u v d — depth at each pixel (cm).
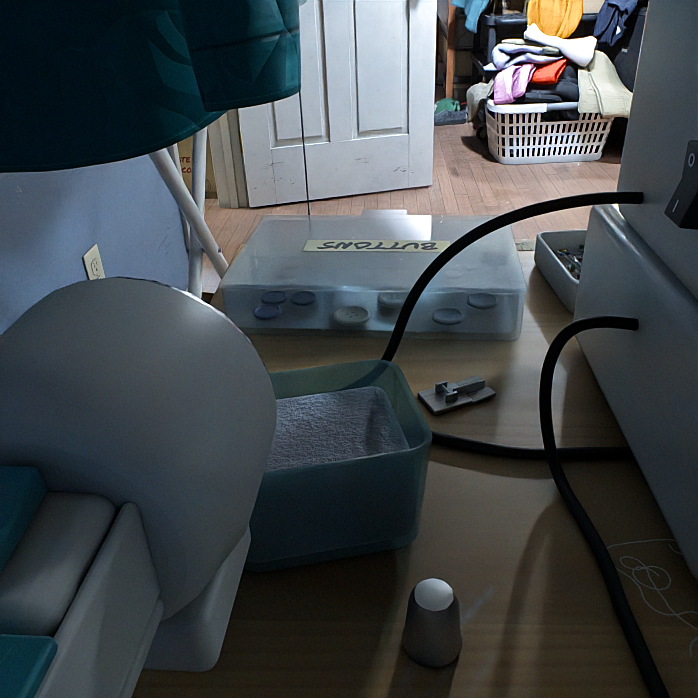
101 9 35.8
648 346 25.0
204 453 12.4
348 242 41.6
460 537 24.9
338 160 286.5
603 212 30.7
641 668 19.8
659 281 24.3
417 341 37.4
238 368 14.4
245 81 33.2
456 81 433.1
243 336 15.5
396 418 24.6
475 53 413.7
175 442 12.0
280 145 277.8
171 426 12.1
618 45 325.6
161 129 38.8
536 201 282.3
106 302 13.8
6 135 41.2
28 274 113.4
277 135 274.9
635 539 24.4
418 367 35.1
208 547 12.6
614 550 24.0
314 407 25.0
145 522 11.8
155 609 12.6
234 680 20.3
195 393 12.7
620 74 326.4
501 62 318.1
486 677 20.0
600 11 330.4
